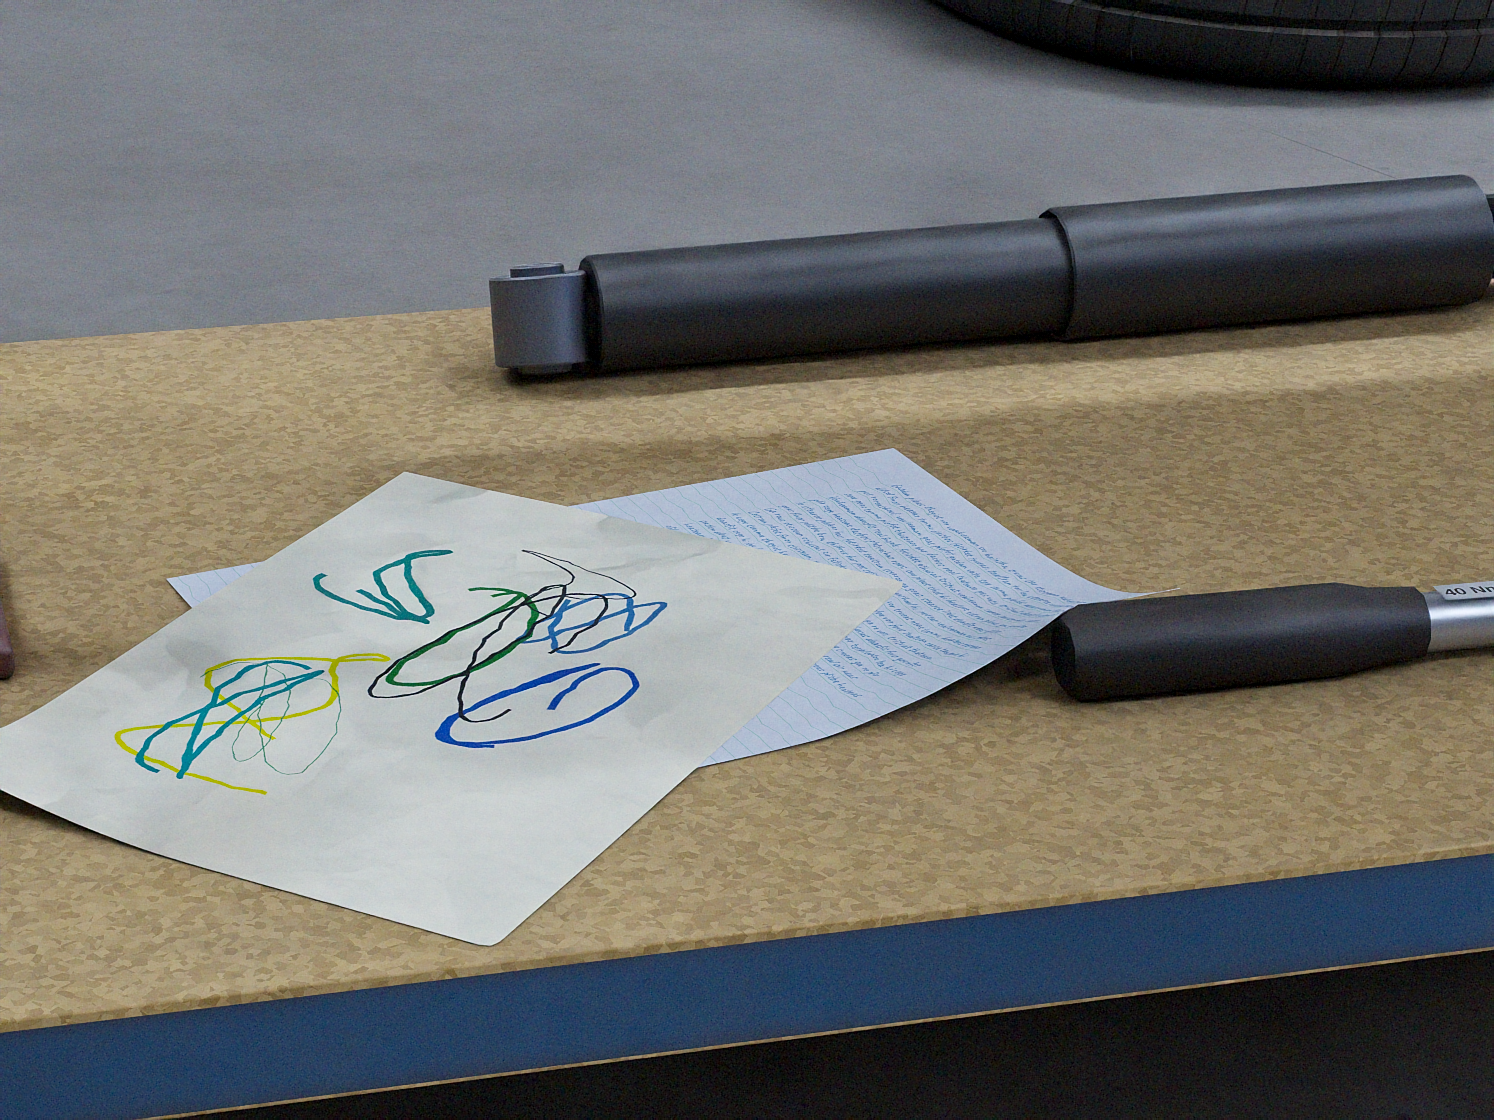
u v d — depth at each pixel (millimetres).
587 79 2530
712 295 1534
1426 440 1508
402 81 2516
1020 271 1567
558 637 1319
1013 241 1571
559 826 1194
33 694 1272
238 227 2243
